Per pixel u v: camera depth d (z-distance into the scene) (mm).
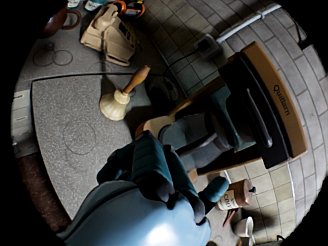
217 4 487
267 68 181
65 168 219
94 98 338
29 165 621
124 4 506
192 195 51
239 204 421
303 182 418
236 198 425
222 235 432
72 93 293
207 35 513
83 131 284
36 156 702
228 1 451
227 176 641
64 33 315
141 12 669
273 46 416
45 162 189
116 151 85
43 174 696
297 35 325
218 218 465
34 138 491
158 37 700
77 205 201
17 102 242
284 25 347
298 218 416
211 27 536
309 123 389
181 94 664
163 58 708
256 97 191
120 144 342
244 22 429
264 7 367
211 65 586
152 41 723
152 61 620
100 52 414
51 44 260
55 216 604
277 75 174
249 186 456
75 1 335
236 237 486
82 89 319
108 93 369
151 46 684
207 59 565
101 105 338
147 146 63
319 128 356
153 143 66
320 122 350
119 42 421
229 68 205
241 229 448
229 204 441
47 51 254
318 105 347
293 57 375
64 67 293
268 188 527
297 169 440
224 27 511
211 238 389
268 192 528
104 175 74
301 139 165
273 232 505
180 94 657
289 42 364
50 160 200
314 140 378
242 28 468
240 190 427
